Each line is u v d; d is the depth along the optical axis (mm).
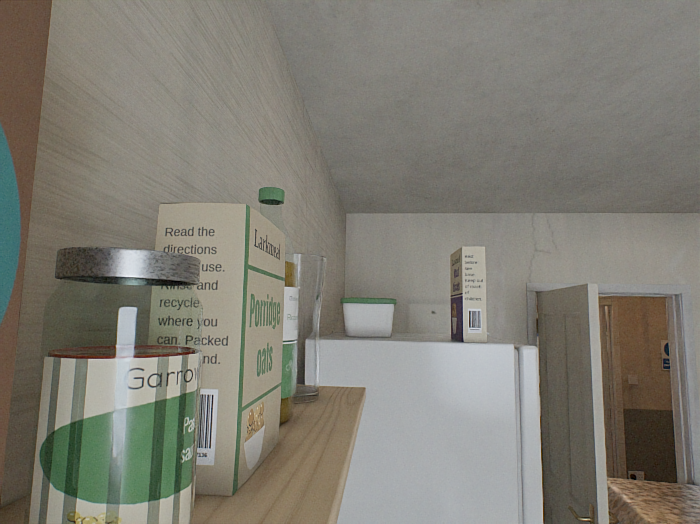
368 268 2829
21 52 140
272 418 425
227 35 711
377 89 1293
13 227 138
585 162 1864
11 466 305
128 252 210
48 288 337
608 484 2417
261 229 383
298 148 1296
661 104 1352
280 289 455
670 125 1496
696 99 1317
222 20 689
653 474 4471
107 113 407
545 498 2543
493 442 1189
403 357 1235
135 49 451
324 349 1256
